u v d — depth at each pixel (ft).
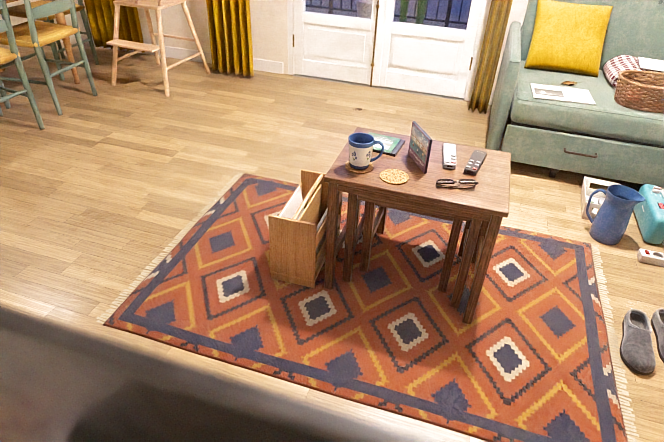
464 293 6.194
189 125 9.933
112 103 10.709
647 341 5.377
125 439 1.064
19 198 7.603
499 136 8.502
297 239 5.801
